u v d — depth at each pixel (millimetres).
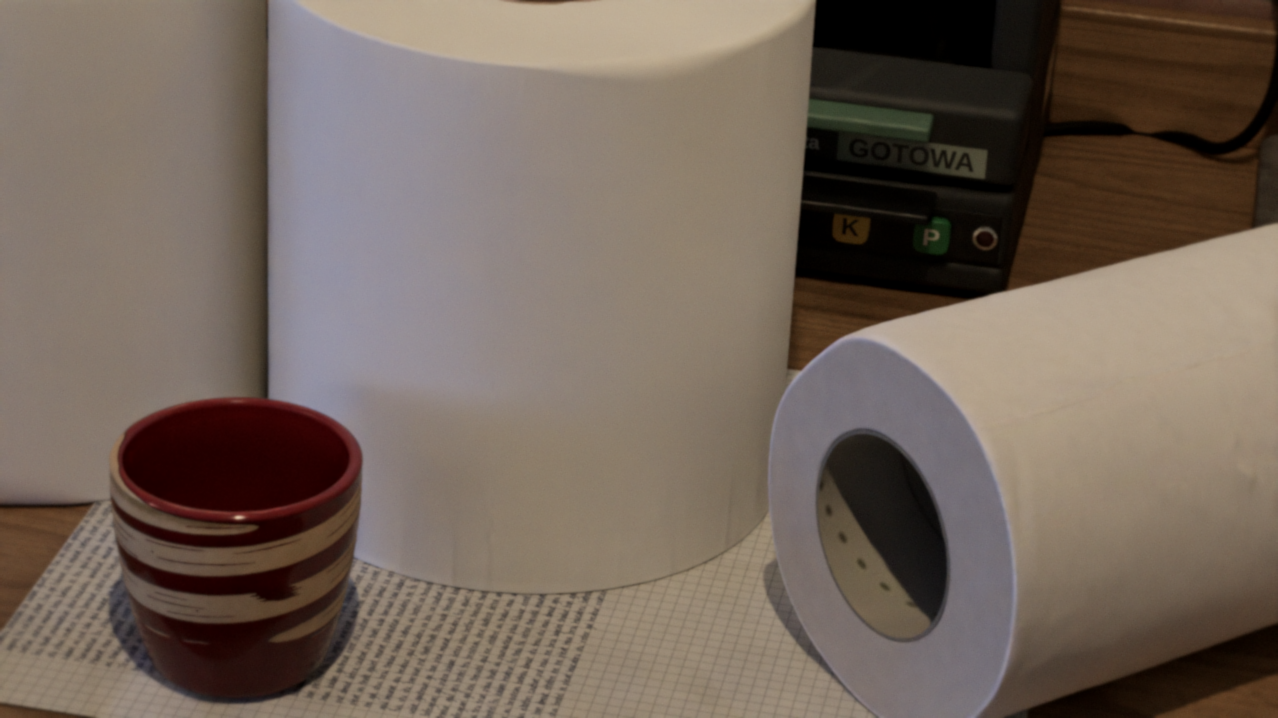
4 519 1162
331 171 1088
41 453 1156
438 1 1086
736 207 1096
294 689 1071
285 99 1104
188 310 1165
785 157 1114
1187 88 1519
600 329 1087
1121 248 1419
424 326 1090
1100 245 1420
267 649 1046
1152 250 1418
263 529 1018
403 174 1069
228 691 1056
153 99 1117
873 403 1037
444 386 1098
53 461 1159
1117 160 1506
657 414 1112
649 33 1070
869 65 1356
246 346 1206
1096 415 1017
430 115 1055
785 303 1154
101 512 1168
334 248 1100
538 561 1125
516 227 1067
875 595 1078
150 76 1113
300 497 1092
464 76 1045
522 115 1048
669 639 1110
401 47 1049
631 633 1113
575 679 1085
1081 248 1416
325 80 1076
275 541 1022
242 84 1158
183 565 1025
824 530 1079
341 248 1097
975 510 1003
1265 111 1484
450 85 1047
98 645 1089
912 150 1333
